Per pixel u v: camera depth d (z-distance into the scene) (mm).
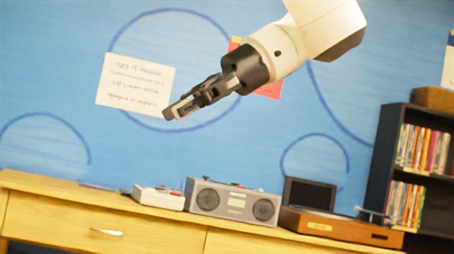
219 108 2609
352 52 2759
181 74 2573
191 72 2583
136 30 2532
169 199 2016
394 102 2804
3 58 2405
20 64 2420
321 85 2720
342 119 2740
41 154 2433
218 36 2614
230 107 2620
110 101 2499
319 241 2067
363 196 2758
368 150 2768
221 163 2606
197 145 2584
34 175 2340
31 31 2432
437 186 2842
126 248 1945
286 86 2681
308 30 892
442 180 2763
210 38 2605
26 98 2424
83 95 2477
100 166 2488
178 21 2574
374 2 2790
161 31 2557
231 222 2042
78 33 2476
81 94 2475
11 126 2408
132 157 2519
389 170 2582
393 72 2806
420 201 2624
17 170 2410
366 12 2779
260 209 2102
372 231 2133
